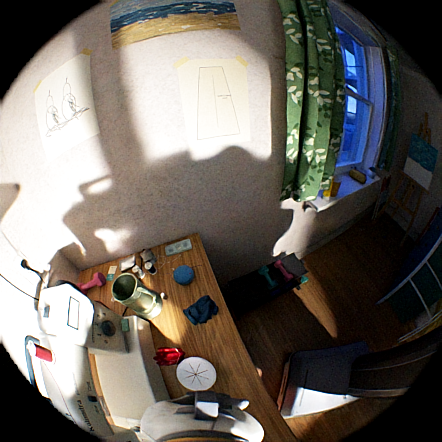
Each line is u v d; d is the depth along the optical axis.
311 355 0.532
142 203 0.479
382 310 0.683
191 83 0.300
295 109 0.367
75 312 0.150
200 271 0.488
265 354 0.752
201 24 0.166
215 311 0.380
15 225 0.175
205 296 0.411
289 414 0.267
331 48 0.185
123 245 0.550
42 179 0.251
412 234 1.016
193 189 0.520
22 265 0.172
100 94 0.220
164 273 0.491
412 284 0.426
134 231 0.532
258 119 0.430
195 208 0.572
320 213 0.943
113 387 0.141
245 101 0.377
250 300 0.813
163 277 0.480
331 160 0.546
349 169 0.945
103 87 0.211
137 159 0.386
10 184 0.142
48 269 0.315
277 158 0.553
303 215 0.869
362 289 0.903
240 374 0.247
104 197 0.408
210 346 0.312
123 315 0.364
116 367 0.190
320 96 0.329
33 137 0.156
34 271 0.227
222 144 0.448
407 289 0.513
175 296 0.427
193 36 0.195
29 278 0.194
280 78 0.343
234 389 0.215
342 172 0.931
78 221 0.405
